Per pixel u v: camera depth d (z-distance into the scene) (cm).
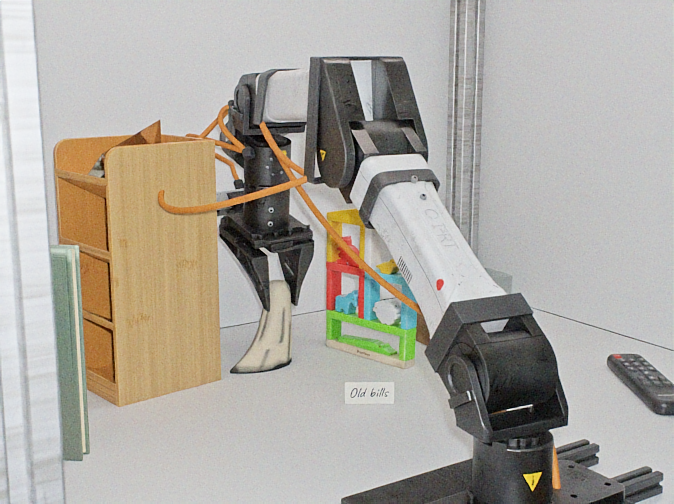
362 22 141.0
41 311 42.4
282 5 133.2
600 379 115.3
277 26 133.3
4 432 42.5
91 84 120.1
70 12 117.2
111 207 101.7
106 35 120.1
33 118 40.8
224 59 129.7
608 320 135.1
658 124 124.3
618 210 131.3
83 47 118.8
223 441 96.9
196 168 108.0
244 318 138.4
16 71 40.1
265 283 115.4
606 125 131.4
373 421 102.0
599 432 99.3
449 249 80.0
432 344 77.9
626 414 104.2
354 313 125.2
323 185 142.1
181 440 97.1
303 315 143.1
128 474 89.4
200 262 110.3
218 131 131.0
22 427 43.8
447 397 109.1
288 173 102.9
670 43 121.5
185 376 111.4
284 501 84.0
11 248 42.0
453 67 150.5
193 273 109.9
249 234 114.2
